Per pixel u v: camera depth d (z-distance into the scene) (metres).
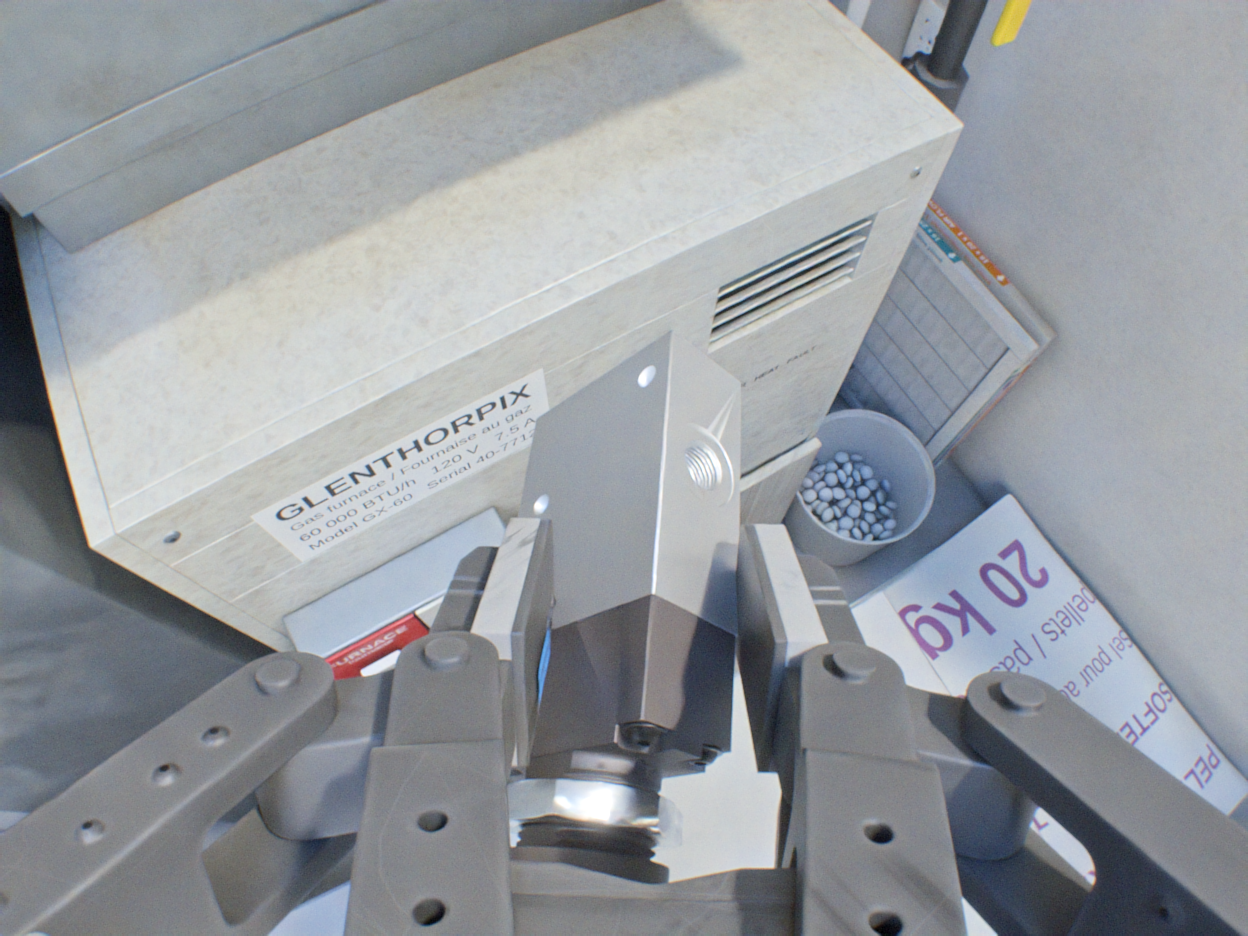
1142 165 0.771
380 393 0.370
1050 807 0.074
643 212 0.412
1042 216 0.932
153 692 0.545
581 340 0.423
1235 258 0.722
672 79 0.453
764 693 0.104
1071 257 0.922
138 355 0.382
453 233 0.408
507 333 0.383
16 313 0.473
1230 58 0.626
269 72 0.384
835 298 0.551
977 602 1.054
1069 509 1.141
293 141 0.431
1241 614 0.911
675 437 0.139
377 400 0.371
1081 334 0.966
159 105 0.365
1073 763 0.075
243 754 0.075
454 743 0.072
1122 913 0.065
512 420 0.455
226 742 0.077
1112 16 0.712
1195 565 0.954
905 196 0.477
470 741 0.073
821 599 0.115
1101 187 0.833
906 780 0.067
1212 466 0.865
